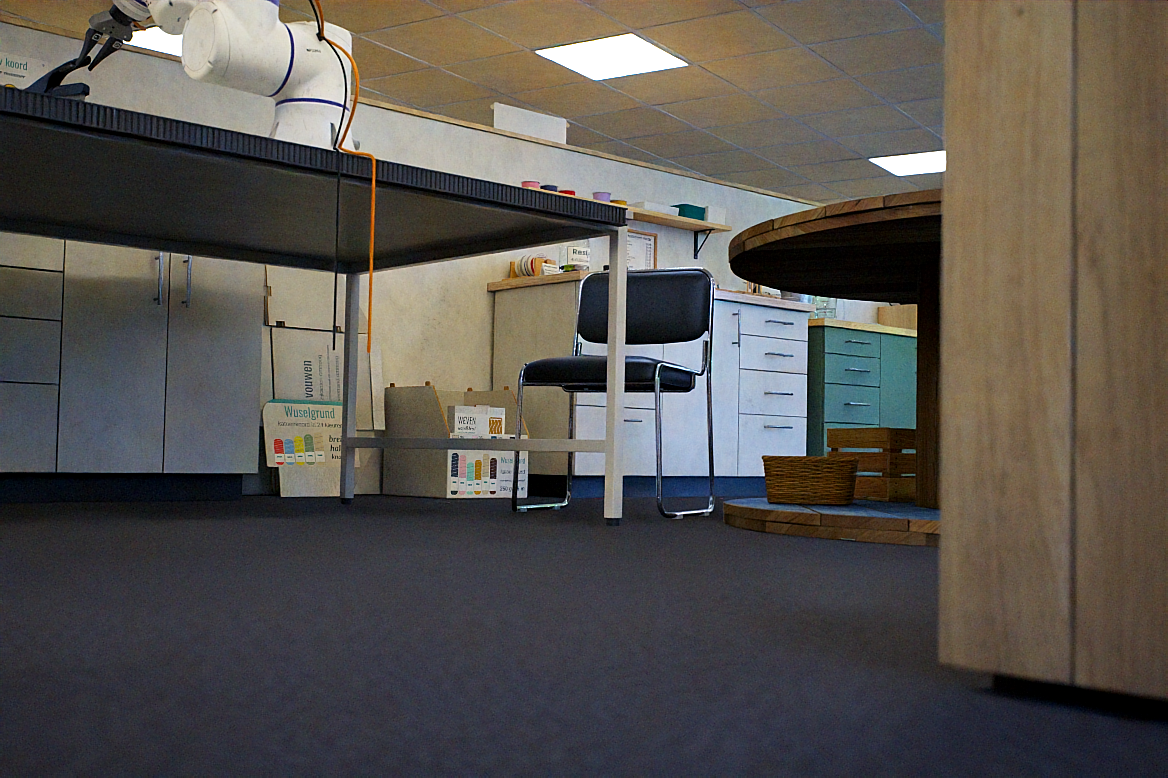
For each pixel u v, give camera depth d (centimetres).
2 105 225.0
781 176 966.0
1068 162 97.2
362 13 622.6
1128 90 94.0
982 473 101.3
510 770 74.8
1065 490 96.2
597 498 507.5
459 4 607.2
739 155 901.2
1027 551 98.2
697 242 646.2
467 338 550.7
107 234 367.9
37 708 89.4
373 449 518.4
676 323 407.2
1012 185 100.5
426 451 494.2
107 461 393.8
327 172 270.2
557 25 634.3
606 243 605.5
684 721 89.6
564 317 522.3
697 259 646.7
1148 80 92.9
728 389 574.9
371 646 120.5
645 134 847.3
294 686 99.6
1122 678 92.3
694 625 140.0
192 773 72.6
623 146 881.8
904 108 771.5
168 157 270.8
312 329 497.2
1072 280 96.7
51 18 639.5
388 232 359.2
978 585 101.1
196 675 103.5
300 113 274.3
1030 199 99.3
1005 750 82.6
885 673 111.3
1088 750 83.1
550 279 526.8
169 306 407.9
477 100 771.3
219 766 74.4
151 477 410.1
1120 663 92.5
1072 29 97.5
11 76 427.6
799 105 769.7
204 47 261.3
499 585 177.3
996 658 99.7
